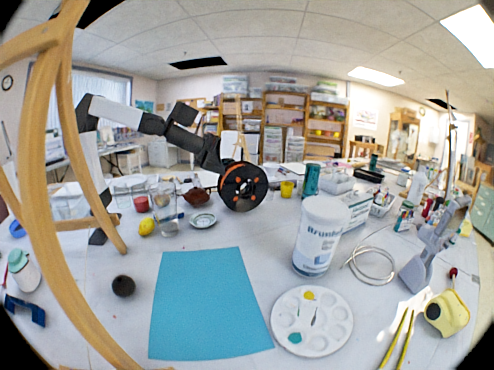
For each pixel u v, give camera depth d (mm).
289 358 149
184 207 646
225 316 236
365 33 1180
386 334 140
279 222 584
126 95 2809
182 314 224
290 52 2182
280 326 210
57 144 1296
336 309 232
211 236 486
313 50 1980
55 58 62
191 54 2274
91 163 343
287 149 3720
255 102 3540
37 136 62
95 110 307
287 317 231
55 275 54
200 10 1127
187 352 148
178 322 205
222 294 288
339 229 290
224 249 432
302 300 264
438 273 215
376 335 148
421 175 559
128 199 649
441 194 430
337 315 218
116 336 126
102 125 2286
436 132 2755
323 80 3199
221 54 2371
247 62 2777
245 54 2390
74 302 61
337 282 309
